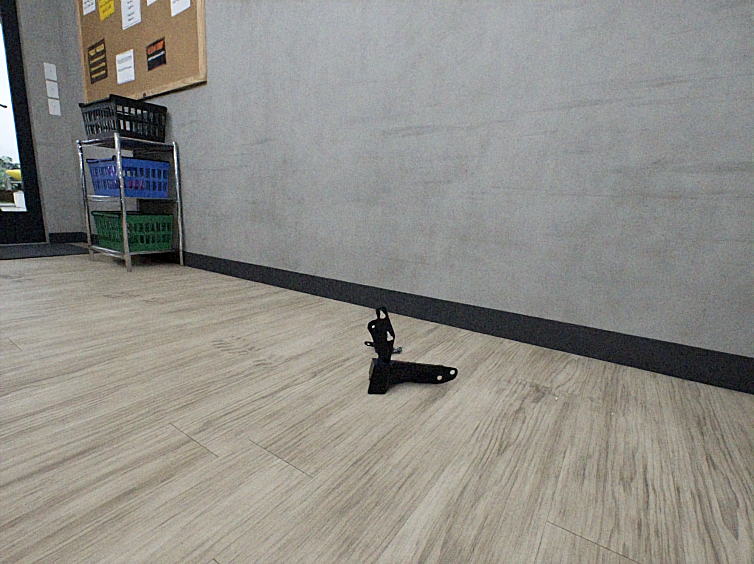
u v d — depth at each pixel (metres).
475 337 1.192
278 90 1.600
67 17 2.704
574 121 0.999
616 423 0.728
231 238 1.946
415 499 0.519
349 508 0.498
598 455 0.628
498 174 1.133
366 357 1.000
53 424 0.649
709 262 0.883
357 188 1.439
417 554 0.435
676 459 0.624
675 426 0.724
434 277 1.308
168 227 2.225
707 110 0.845
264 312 1.367
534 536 0.465
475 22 1.104
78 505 0.481
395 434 0.666
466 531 0.469
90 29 2.494
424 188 1.279
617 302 1.004
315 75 1.474
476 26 1.104
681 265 0.914
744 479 0.579
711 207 0.866
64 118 2.924
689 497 0.539
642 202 0.940
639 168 0.934
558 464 0.602
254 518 0.476
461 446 0.640
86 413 0.687
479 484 0.552
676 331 0.939
